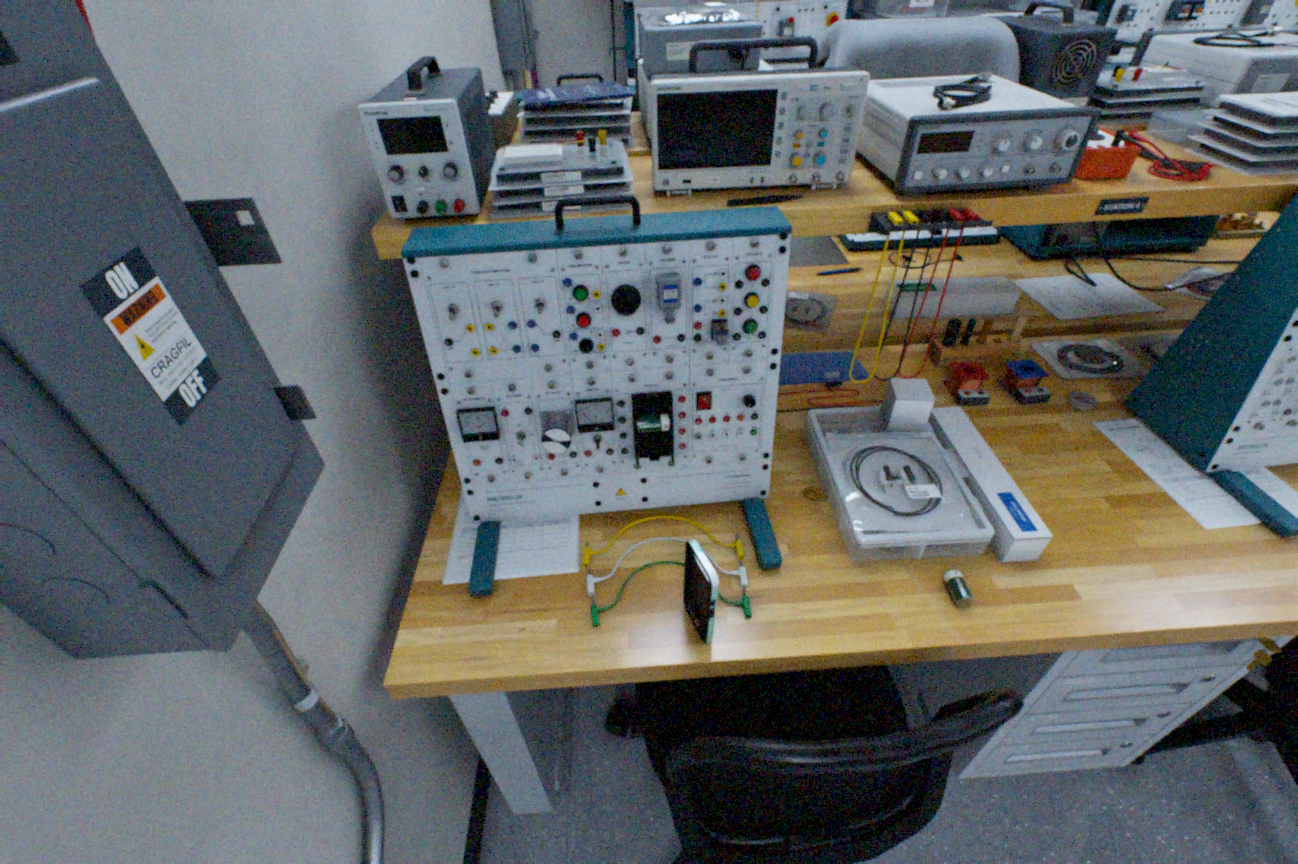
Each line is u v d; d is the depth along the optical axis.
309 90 0.785
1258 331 0.936
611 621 0.872
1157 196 0.894
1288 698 1.111
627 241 0.774
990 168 0.854
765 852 0.883
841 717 1.050
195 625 0.394
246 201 0.423
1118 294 1.552
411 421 1.074
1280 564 0.911
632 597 0.902
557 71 3.143
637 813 1.353
